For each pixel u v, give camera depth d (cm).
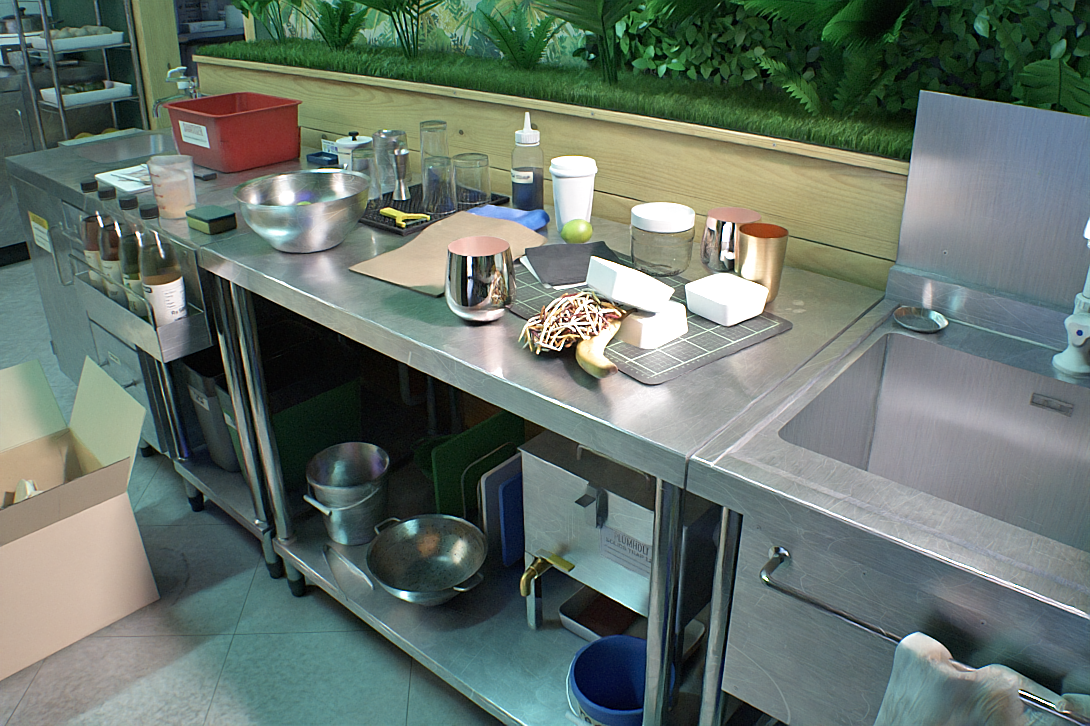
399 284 133.1
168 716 150.1
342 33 229.4
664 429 95.8
